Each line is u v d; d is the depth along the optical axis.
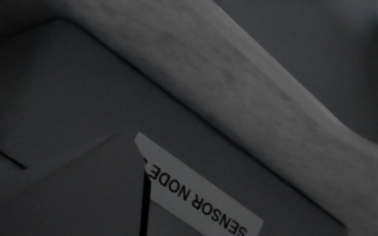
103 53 0.226
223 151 0.245
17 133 0.212
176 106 0.238
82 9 0.214
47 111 0.217
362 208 0.249
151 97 0.234
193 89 0.227
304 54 0.143
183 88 0.230
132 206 0.056
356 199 0.244
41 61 0.218
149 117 0.233
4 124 0.212
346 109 0.150
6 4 0.235
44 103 0.217
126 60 0.231
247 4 0.136
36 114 0.215
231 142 0.248
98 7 0.208
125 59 0.231
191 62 0.212
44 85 0.217
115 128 0.227
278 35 0.140
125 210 0.054
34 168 0.059
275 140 0.233
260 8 0.137
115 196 0.054
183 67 0.217
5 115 0.213
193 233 0.238
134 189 0.059
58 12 0.223
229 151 0.247
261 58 0.140
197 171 0.240
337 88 0.148
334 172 0.234
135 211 0.057
